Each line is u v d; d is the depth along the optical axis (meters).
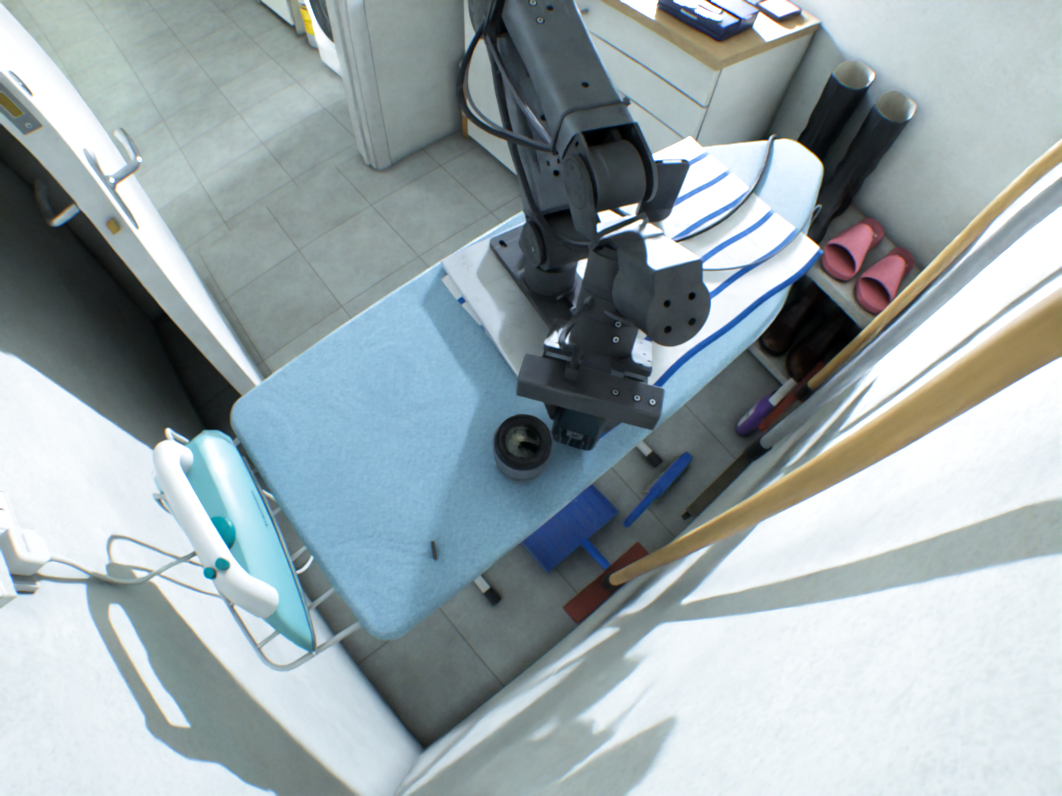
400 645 1.372
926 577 0.217
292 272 1.782
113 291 1.352
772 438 0.950
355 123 1.802
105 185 0.616
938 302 0.527
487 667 1.363
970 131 0.970
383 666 1.348
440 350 0.710
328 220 1.870
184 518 0.491
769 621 0.353
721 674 0.335
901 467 0.383
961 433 0.319
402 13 1.457
